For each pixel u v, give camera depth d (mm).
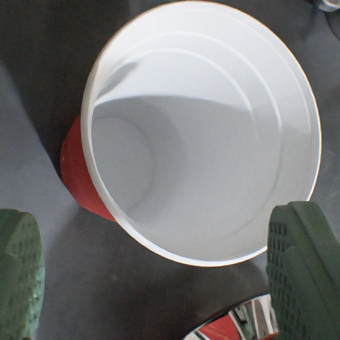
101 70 140
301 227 105
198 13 154
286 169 171
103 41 251
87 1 250
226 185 195
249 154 188
